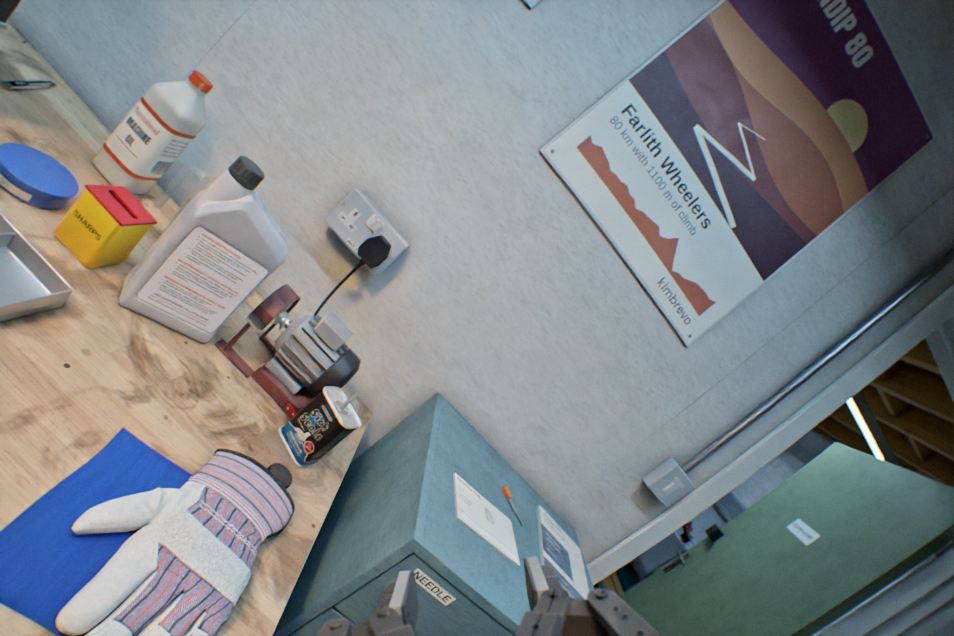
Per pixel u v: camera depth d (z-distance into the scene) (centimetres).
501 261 86.7
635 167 81.6
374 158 81.2
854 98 77.9
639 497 101.8
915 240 86.2
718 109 78.7
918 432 222.5
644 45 76.2
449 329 90.2
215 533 40.9
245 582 41.1
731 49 75.7
